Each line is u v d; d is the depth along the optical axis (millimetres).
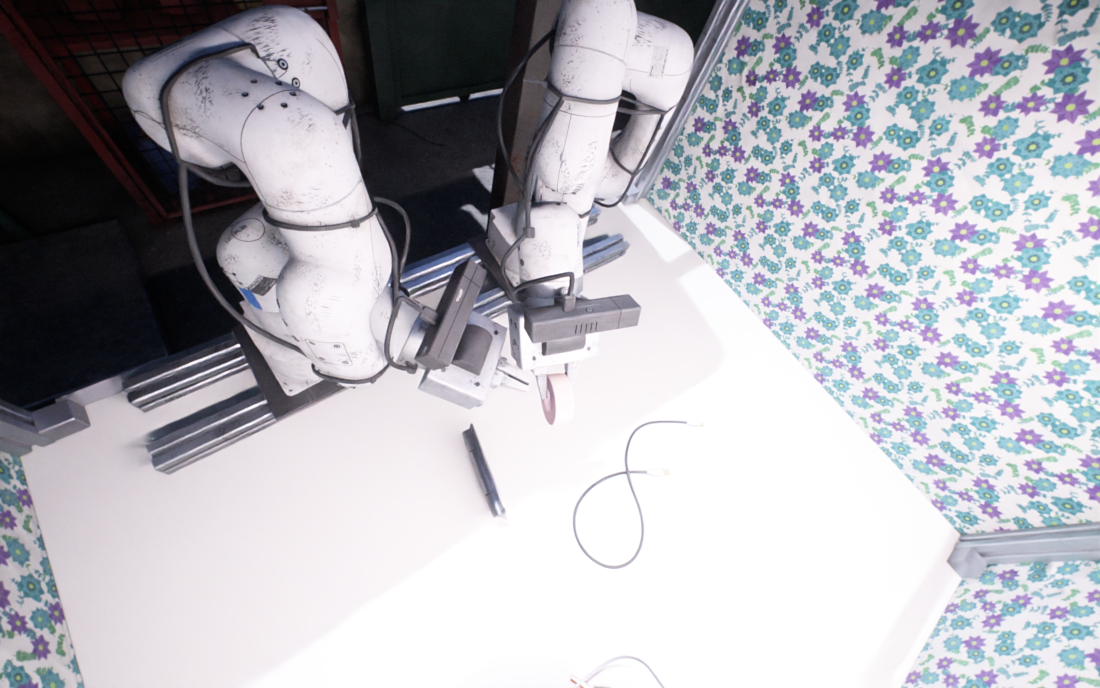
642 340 936
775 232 915
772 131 833
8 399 1196
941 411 809
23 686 452
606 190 704
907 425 870
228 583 593
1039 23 533
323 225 354
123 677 529
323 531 645
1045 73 546
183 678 540
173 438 624
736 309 1039
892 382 857
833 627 740
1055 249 604
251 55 339
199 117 302
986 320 699
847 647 730
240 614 580
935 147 657
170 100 305
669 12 2692
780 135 824
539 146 438
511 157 977
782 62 769
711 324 1000
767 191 890
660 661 661
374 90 2032
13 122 1535
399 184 1996
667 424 854
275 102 300
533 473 752
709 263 1085
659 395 881
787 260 920
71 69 1486
